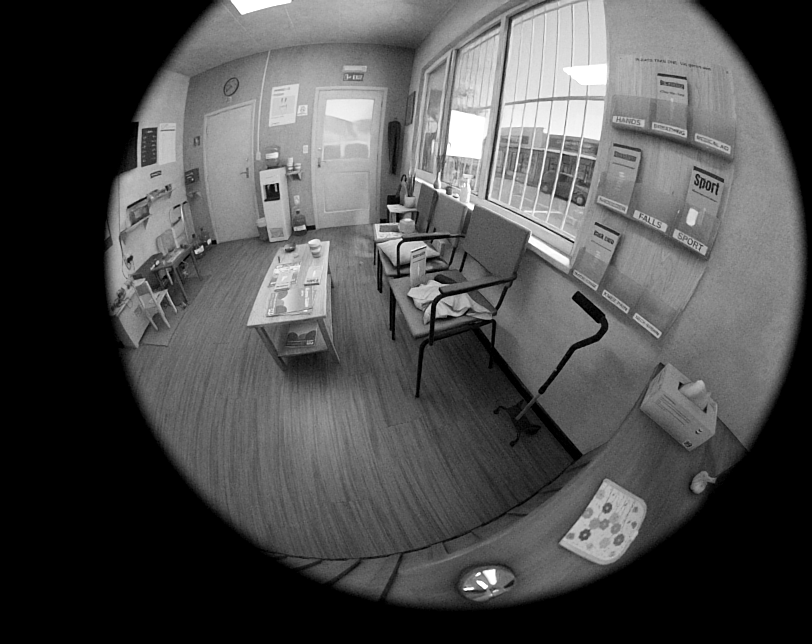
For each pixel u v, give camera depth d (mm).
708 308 282
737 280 197
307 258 1281
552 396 846
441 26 1369
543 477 586
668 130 298
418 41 1896
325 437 652
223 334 887
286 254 1280
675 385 248
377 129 2572
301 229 2488
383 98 2362
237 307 1161
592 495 149
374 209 3128
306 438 606
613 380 566
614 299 542
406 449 710
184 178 1177
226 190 1770
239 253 1864
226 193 1787
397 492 504
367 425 781
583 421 660
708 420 126
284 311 805
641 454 188
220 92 1009
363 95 2225
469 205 1381
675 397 222
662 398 246
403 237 1048
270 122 1751
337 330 1300
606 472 183
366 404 886
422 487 547
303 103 1878
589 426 626
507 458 701
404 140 2768
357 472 546
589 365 674
